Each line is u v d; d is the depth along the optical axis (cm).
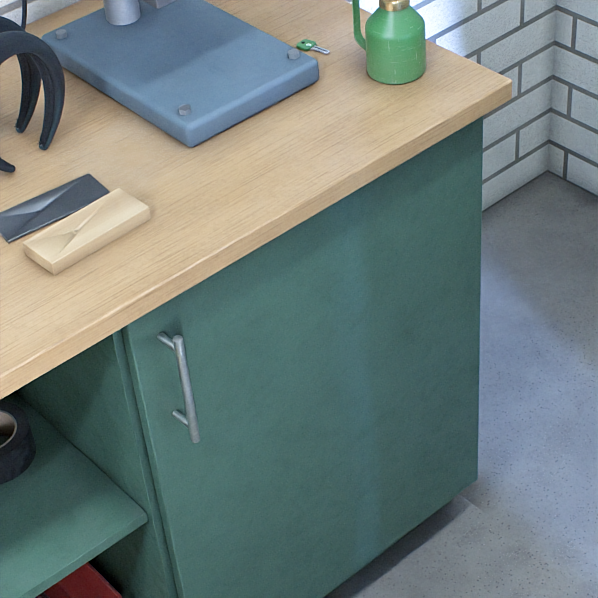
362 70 182.6
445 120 172.5
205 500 181.2
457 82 178.6
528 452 246.9
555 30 287.5
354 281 180.6
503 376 262.1
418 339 197.4
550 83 295.5
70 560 174.1
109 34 188.0
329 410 190.7
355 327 185.6
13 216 162.8
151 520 179.5
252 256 164.6
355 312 184.0
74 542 176.3
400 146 168.9
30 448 186.7
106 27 189.5
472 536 233.3
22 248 158.6
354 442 198.8
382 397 198.2
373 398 196.7
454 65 181.8
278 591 203.8
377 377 194.9
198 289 160.9
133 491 179.5
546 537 232.0
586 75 286.8
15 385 144.3
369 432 200.2
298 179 164.9
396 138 169.9
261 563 197.2
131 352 158.7
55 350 145.8
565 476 241.9
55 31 189.7
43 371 146.0
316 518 201.5
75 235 156.7
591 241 290.9
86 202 163.9
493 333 271.5
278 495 192.1
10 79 187.7
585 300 276.8
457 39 267.3
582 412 253.4
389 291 187.0
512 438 249.7
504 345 268.6
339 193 165.2
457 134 180.6
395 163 169.8
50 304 150.5
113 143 173.8
